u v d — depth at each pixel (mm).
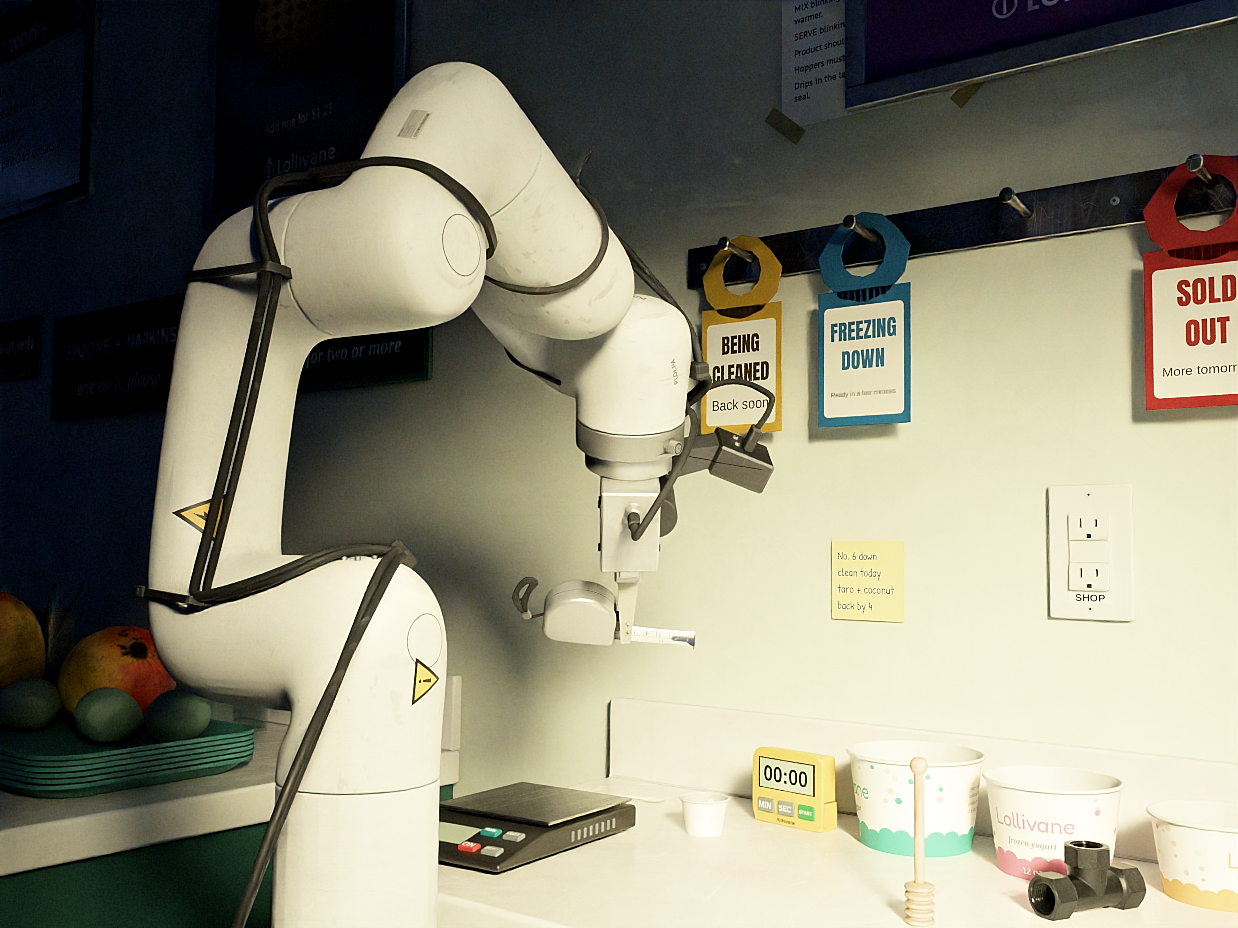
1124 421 1034
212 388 655
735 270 1277
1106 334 1047
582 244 725
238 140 1840
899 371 1130
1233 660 972
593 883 906
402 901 573
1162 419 1016
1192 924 821
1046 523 1070
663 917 824
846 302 1168
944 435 1132
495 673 1465
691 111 1333
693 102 1332
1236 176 968
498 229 690
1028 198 1089
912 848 993
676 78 1348
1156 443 1017
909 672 1140
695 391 874
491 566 1479
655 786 1273
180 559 634
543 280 725
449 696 1481
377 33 1654
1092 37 1054
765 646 1237
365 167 626
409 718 579
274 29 1800
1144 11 1034
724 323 1259
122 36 2085
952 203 1141
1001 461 1098
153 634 636
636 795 1226
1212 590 985
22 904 1074
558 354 843
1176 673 998
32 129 2243
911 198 1167
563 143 1446
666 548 1320
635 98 1383
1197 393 975
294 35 1769
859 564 1174
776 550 1236
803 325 1231
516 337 830
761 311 1233
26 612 1441
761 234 1268
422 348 1557
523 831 969
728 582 1269
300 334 663
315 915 563
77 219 2143
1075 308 1065
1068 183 1075
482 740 1472
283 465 697
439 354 1557
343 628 571
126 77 2069
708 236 1310
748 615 1252
